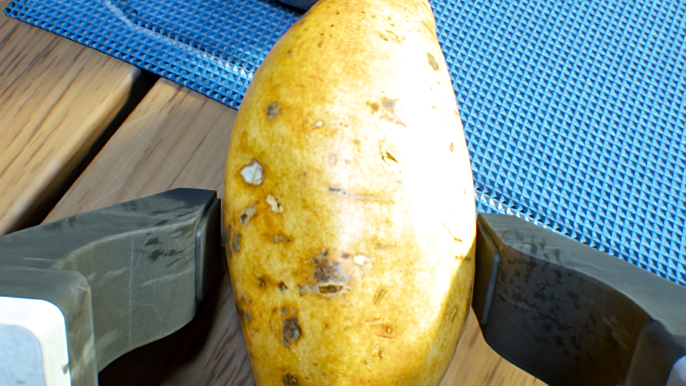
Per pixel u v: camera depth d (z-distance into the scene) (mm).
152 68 162
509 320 102
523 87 162
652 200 150
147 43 165
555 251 100
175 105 159
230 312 138
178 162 153
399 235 98
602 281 88
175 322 103
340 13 112
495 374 134
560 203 149
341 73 104
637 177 152
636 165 154
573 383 94
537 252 99
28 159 152
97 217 97
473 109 159
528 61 166
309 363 99
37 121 156
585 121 158
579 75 164
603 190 151
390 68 107
